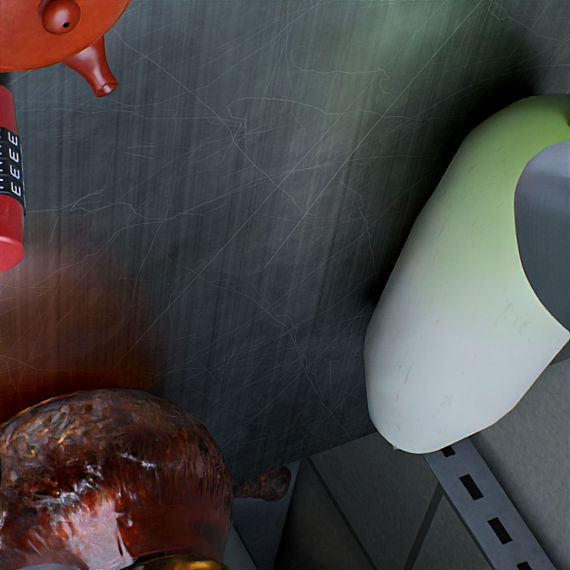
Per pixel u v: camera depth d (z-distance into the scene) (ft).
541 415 3.183
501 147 1.844
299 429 2.403
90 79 1.379
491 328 1.930
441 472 3.357
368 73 1.790
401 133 1.918
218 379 2.160
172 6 1.540
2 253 1.381
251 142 1.781
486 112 1.977
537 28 1.887
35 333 1.857
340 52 1.734
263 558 4.853
